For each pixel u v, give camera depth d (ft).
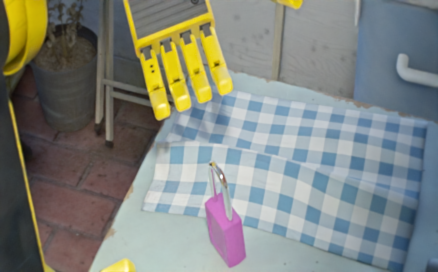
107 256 3.345
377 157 3.626
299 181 3.473
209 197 3.507
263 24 8.045
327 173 3.496
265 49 8.147
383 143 3.662
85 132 8.410
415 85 5.396
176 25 3.415
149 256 3.345
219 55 3.349
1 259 4.106
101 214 7.793
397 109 5.500
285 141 3.688
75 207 7.843
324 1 7.770
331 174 3.495
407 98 5.448
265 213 3.457
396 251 3.341
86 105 8.334
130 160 8.187
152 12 3.423
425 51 5.283
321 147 3.660
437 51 5.260
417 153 3.647
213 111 3.810
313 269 3.302
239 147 3.670
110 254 3.351
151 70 3.369
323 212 3.447
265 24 8.039
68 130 8.393
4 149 4.008
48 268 5.633
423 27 5.222
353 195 3.461
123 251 3.360
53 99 8.215
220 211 3.259
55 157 8.215
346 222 3.427
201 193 3.520
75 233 7.666
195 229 3.423
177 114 3.799
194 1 3.422
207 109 3.818
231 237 3.243
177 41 3.467
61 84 8.109
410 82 5.397
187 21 3.416
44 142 8.335
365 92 5.524
